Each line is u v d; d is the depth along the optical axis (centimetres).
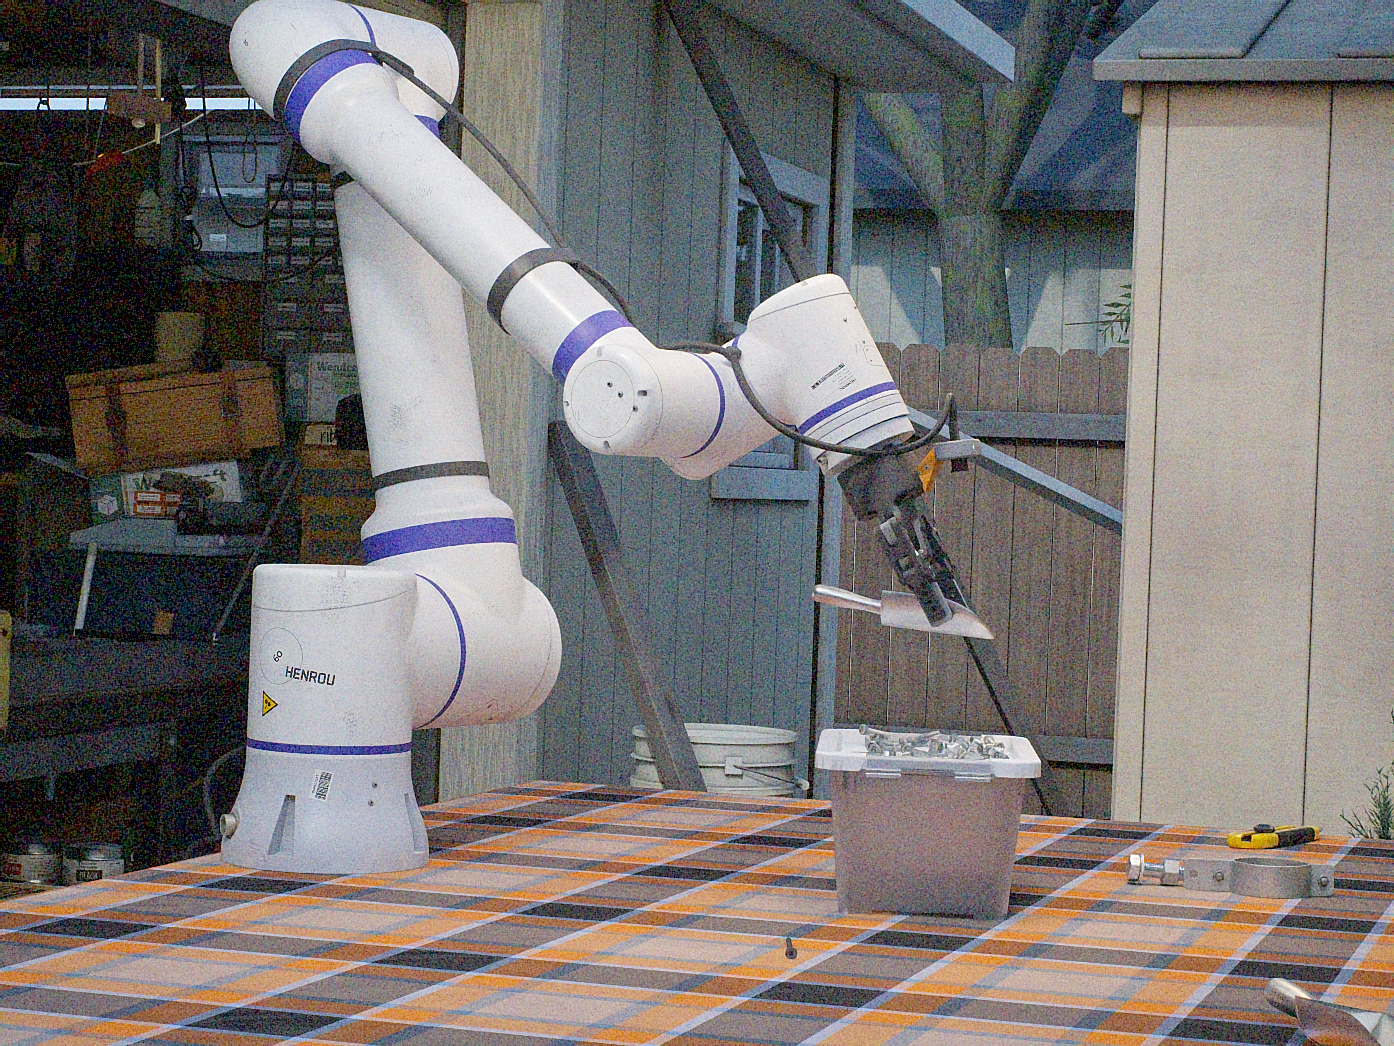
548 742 564.0
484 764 543.4
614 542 546.3
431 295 308.1
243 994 217.0
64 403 788.5
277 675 286.7
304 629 285.5
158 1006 211.0
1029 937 259.5
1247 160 406.5
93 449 625.1
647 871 294.2
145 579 585.8
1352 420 402.6
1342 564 403.0
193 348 777.7
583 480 548.6
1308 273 404.2
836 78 759.2
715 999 222.3
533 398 543.1
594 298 281.7
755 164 605.8
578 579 576.6
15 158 811.7
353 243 309.6
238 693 538.2
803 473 724.9
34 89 765.2
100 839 560.6
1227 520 407.4
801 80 715.9
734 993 225.3
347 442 597.2
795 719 733.9
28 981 219.1
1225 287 407.5
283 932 246.8
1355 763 402.5
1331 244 403.3
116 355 778.2
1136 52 408.8
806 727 744.2
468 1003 216.8
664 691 535.8
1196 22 422.6
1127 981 237.7
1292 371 404.9
